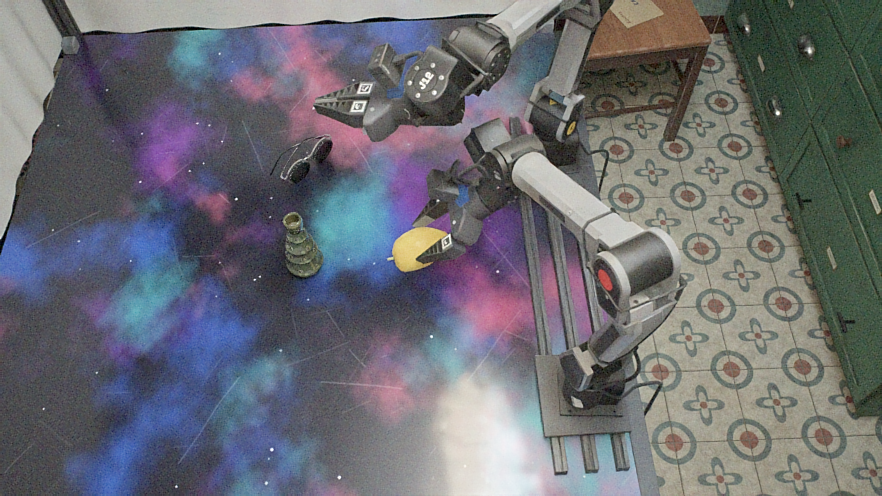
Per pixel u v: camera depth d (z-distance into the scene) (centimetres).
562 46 128.0
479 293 135.8
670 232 236.6
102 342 131.0
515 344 130.3
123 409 124.3
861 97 188.2
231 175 150.9
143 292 136.4
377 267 138.9
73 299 135.7
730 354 213.8
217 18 171.9
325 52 169.8
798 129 222.0
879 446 199.0
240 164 152.4
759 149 254.7
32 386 126.6
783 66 230.3
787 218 239.1
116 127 158.1
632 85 271.2
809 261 217.9
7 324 133.0
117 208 146.6
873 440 199.9
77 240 142.6
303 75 165.9
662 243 86.1
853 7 191.8
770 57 240.9
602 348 100.9
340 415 123.5
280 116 159.4
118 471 118.7
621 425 119.5
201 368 128.2
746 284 226.2
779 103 233.3
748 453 198.3
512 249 140.8
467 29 100.3
